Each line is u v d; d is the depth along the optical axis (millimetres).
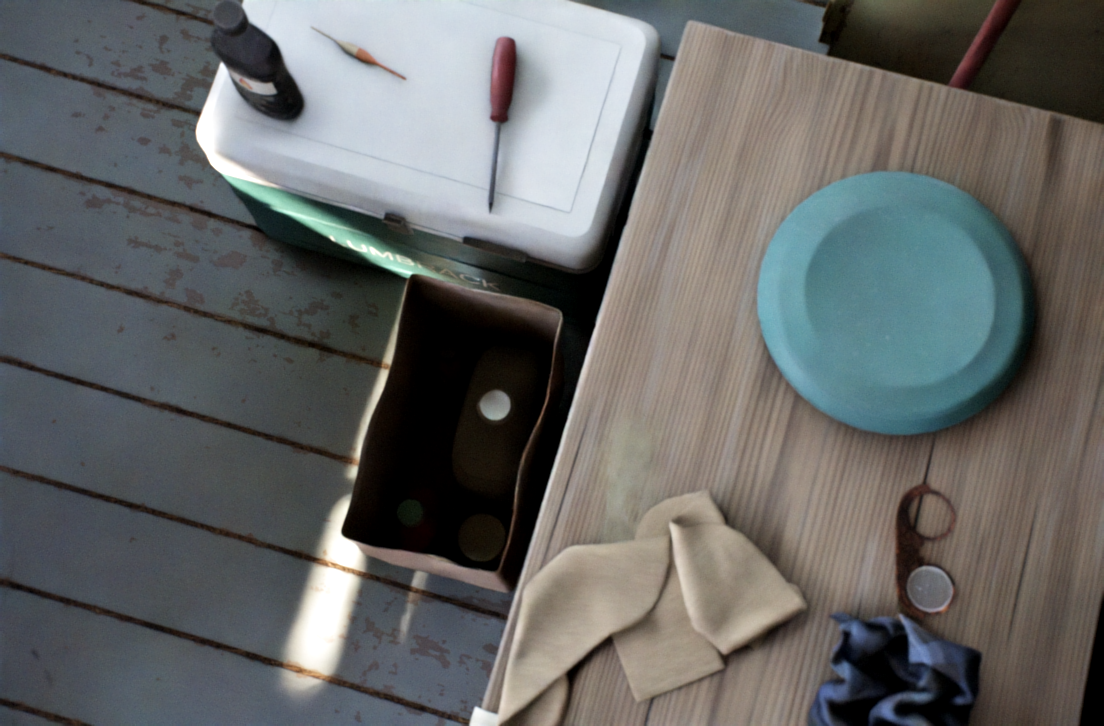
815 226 1247
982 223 1245
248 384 1826
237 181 1629
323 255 1867
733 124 1304
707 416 1237
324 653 1741
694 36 1326
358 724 1720
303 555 1773
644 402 1241
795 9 1940
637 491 1222
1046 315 1253
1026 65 1731
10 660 1748
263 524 1781
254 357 1835
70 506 1792
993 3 1620
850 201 1252
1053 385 1238
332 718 1722
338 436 1807
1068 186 1282
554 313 1504
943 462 1223
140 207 1888
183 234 1878
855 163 1292
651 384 1245
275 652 1743
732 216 1282
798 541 1209
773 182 1289
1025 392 1237
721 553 1194
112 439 1812
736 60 1319
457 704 1723
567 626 1191
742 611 1186
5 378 1834
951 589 1197
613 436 1234
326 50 1557
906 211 1248
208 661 1742
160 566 1771
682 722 1174
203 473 1799
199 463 1802
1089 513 1211
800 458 1226
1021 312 1225
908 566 1200
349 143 1530
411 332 1570
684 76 1316
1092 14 1586
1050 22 1625
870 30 1756
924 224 1245
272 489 1792
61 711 1732
